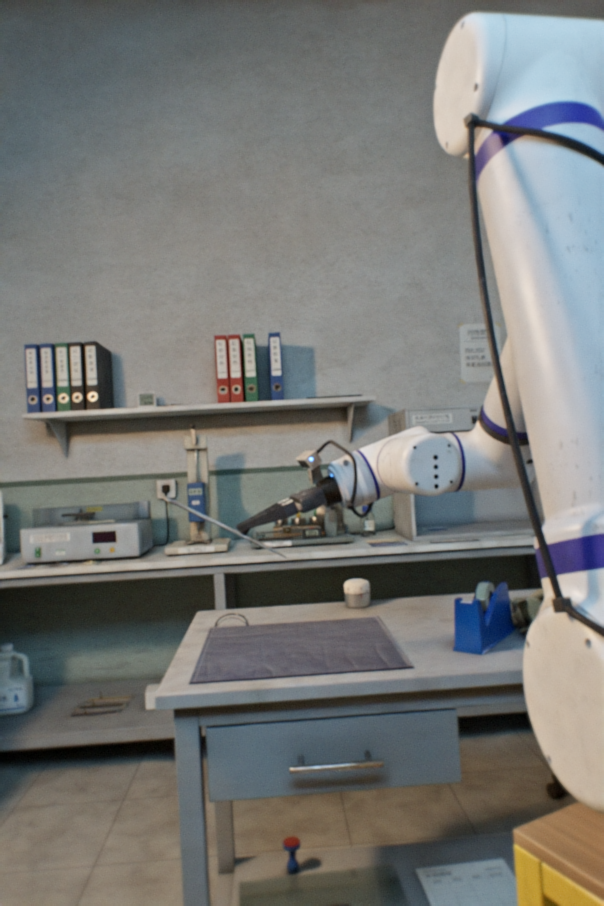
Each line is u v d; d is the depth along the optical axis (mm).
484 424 1041
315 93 3333
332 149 3329
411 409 2783
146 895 1865
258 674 1113
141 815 2302
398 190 3338
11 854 2107
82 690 3070
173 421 3254
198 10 3319
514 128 620
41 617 3198
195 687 1070
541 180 606
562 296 575
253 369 2988
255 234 3299
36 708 2864
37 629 3196
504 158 635
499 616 1247
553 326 576
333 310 3305
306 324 3297
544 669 551
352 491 1147
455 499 3188
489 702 1092
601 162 605
